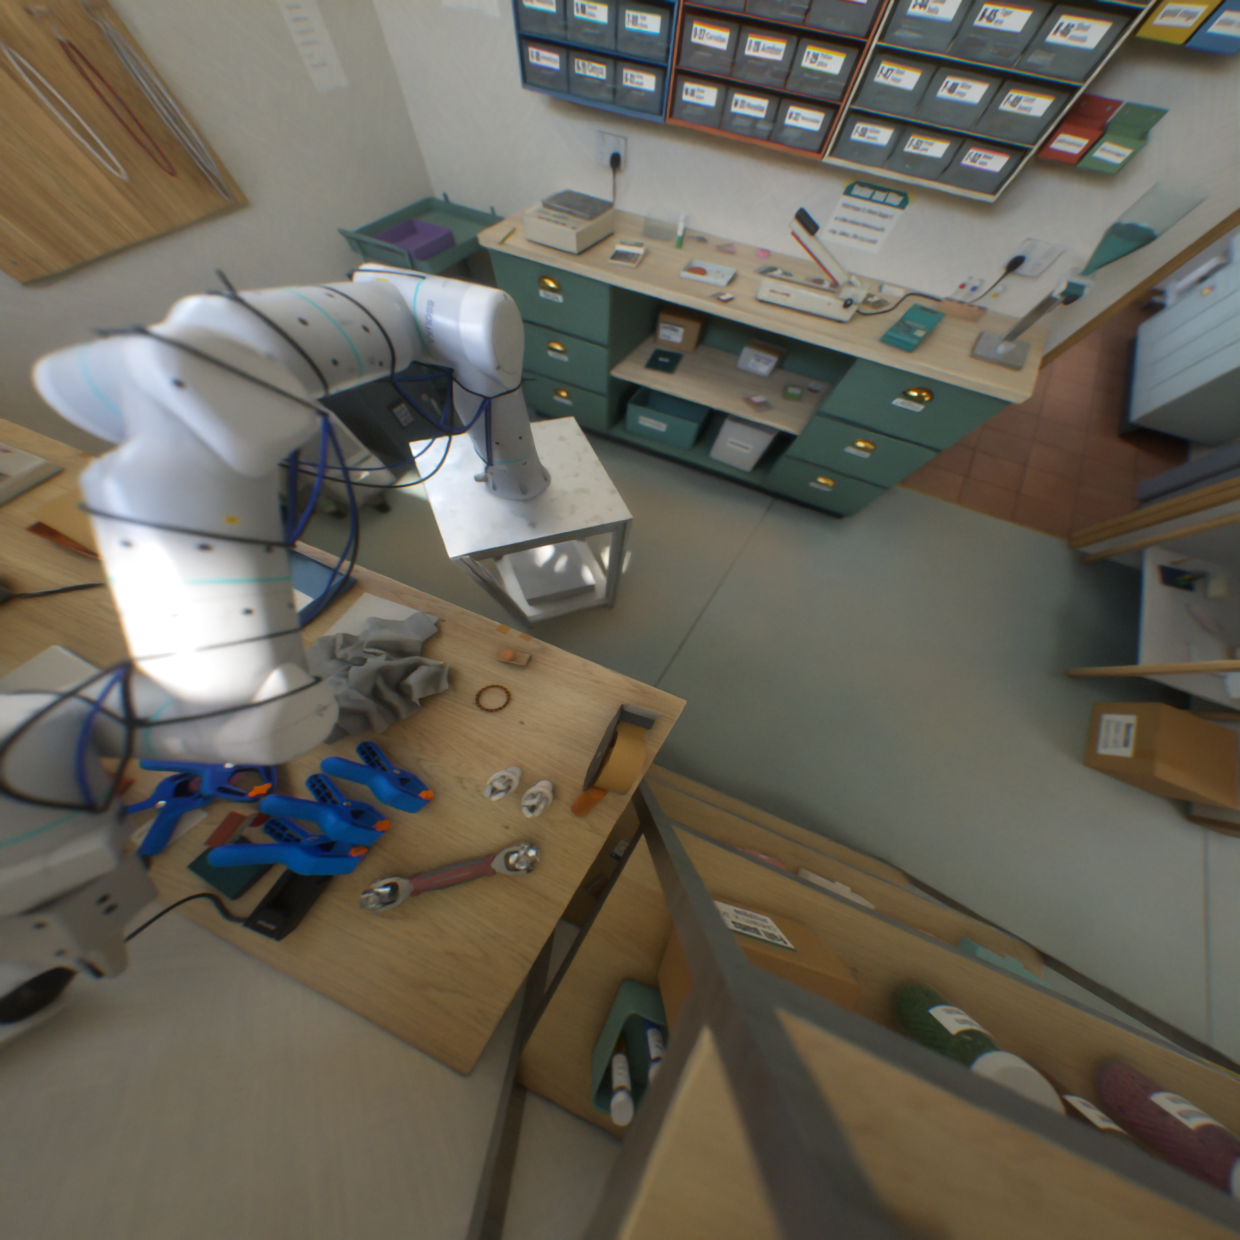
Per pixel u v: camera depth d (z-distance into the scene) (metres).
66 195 0.907
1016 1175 0.221
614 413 1.904
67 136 0.867
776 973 0.432
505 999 0.480
